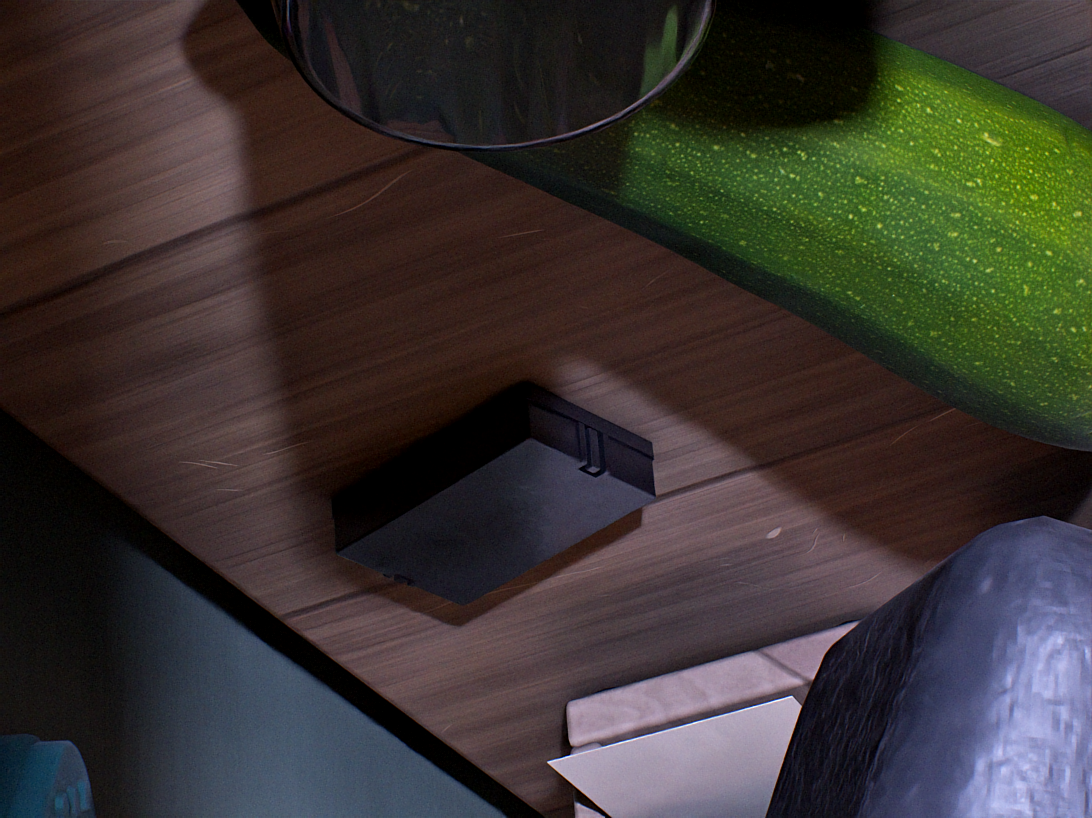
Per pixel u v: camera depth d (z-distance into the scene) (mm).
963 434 534
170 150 438
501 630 588
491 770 649
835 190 395
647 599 581
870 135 395
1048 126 416
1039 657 70
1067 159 413
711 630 596
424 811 687
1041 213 407
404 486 520
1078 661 70
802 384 513
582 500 519
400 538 526
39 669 542
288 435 515
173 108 429
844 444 533
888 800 70
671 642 599
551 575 569
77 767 239
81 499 579
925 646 72
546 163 386
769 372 509
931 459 541
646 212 395
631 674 611
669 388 511
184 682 596
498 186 454
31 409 500
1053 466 547
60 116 428
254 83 426
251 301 476
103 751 555
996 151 405
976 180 403
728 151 388
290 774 628
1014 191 405
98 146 436
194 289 472
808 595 586
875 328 413
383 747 677
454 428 515
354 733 665
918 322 410
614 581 573
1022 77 439
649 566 569
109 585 579
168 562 606
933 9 423
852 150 393
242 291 473
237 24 413
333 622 579
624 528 555
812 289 406
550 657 601
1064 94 444
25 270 463
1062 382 419
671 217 396
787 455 535
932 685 71
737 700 596
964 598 72
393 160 445
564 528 527
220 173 445
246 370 495
